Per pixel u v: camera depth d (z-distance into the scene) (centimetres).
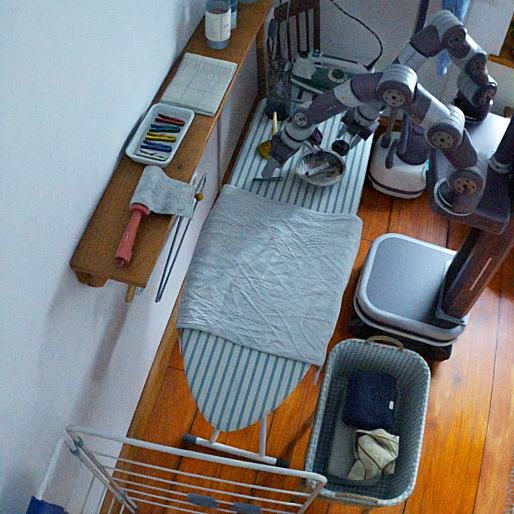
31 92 90.6
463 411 233.1
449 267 234.6
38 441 127.5
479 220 163.9
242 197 175.2
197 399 143.9
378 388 173.3
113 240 128.0
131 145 138.7
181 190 134.0
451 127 140.3
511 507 210.9
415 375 178.9
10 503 116.1
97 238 128.1
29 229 103.3
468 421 230.8
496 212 161.6
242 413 142.4
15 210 96.4
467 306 216.7
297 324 155.1
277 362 149.7
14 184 93.8
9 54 80.3
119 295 164.8
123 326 175.2
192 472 217.0
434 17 145.9
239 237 168.1
